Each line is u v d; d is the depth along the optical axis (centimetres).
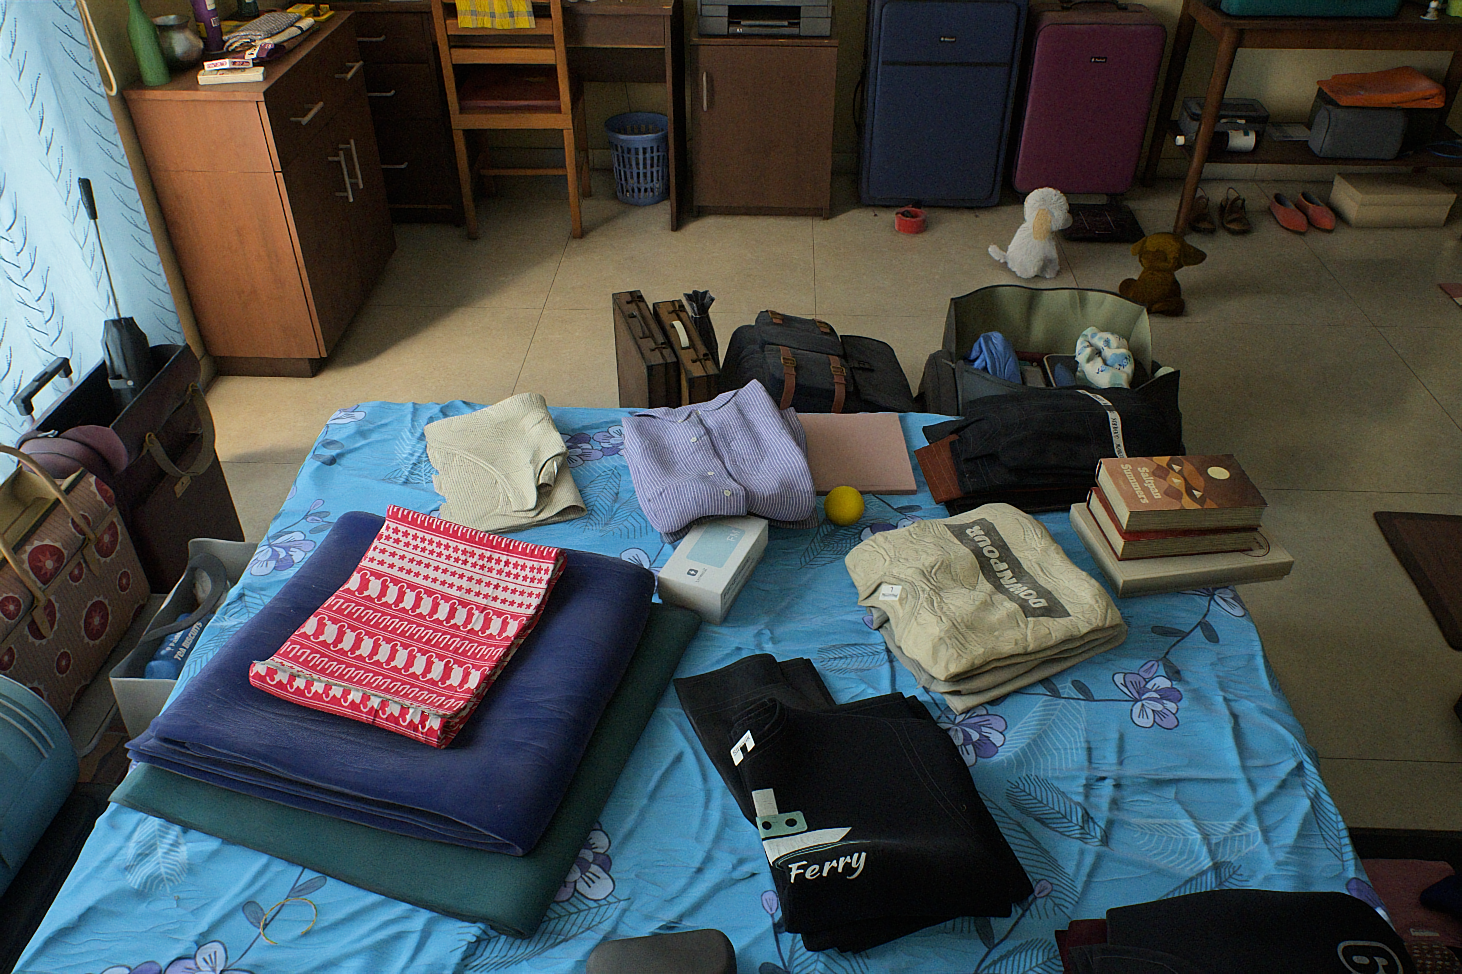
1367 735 216.4
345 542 170.5
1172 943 118.1
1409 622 241.0
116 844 137.5
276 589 174.4
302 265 297.0
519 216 406.3
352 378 318.9
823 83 372.9
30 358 214.1
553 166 441.9
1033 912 130.4
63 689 186.3
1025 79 387.4
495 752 138.6
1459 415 304.1
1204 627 167.8
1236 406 307.6
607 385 316.0
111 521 197.3
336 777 134.9
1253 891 122.3
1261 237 392.5
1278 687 159.3
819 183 393.6
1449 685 226.6
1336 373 321.1
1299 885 133.2
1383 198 392.4
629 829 139.3
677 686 155.3
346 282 326.1
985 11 367.1
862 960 126.0
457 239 391.1
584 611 158.2
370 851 134.6
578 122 403.1
